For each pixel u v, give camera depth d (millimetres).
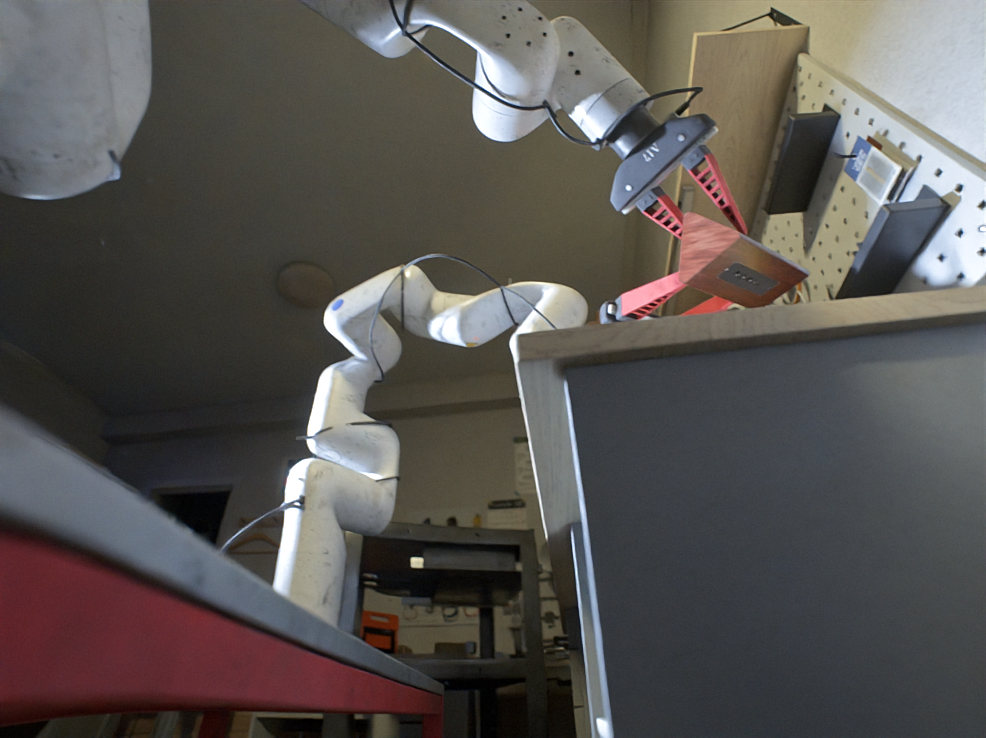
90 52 241
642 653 209
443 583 1536
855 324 297
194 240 2444
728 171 1020
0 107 230
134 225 2330
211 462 3492
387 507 747
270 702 165
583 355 311
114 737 2029
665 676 201
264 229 2434
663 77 1636
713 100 890
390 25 416
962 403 263
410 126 2059
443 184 2308
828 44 738
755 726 184
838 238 806
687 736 185
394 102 1965
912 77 589
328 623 231
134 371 3299
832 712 183
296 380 3477
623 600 226
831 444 260
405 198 2357
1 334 2913
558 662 1938
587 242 2627
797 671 194
